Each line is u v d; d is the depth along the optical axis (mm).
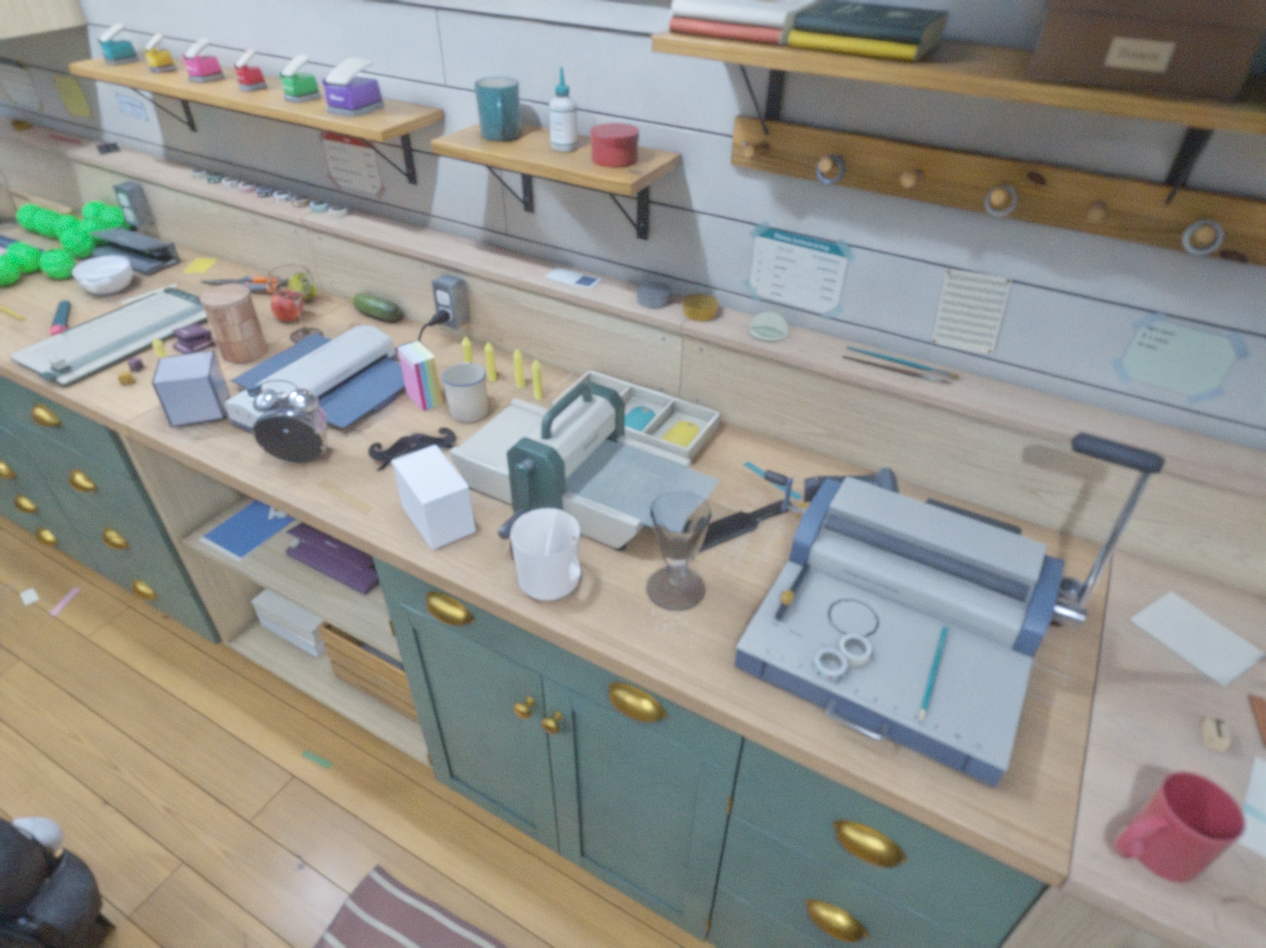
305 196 1899
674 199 1446
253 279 1963
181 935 1646
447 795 1890
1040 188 1125
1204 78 852
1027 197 1140
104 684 2121
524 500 1254
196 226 2082
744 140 1302
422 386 1533
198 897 1705
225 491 1943
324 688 2004
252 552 1841
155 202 2116
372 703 1972
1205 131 1009
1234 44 825
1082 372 1255
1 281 1933
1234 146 1007
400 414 1556
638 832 1456
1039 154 1119
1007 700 1001
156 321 1801
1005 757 939
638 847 1492
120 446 1690
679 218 1464
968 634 1083
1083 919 942
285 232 1909
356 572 1769
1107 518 1263
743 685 1073
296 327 1819
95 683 2124
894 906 1145
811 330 1450
